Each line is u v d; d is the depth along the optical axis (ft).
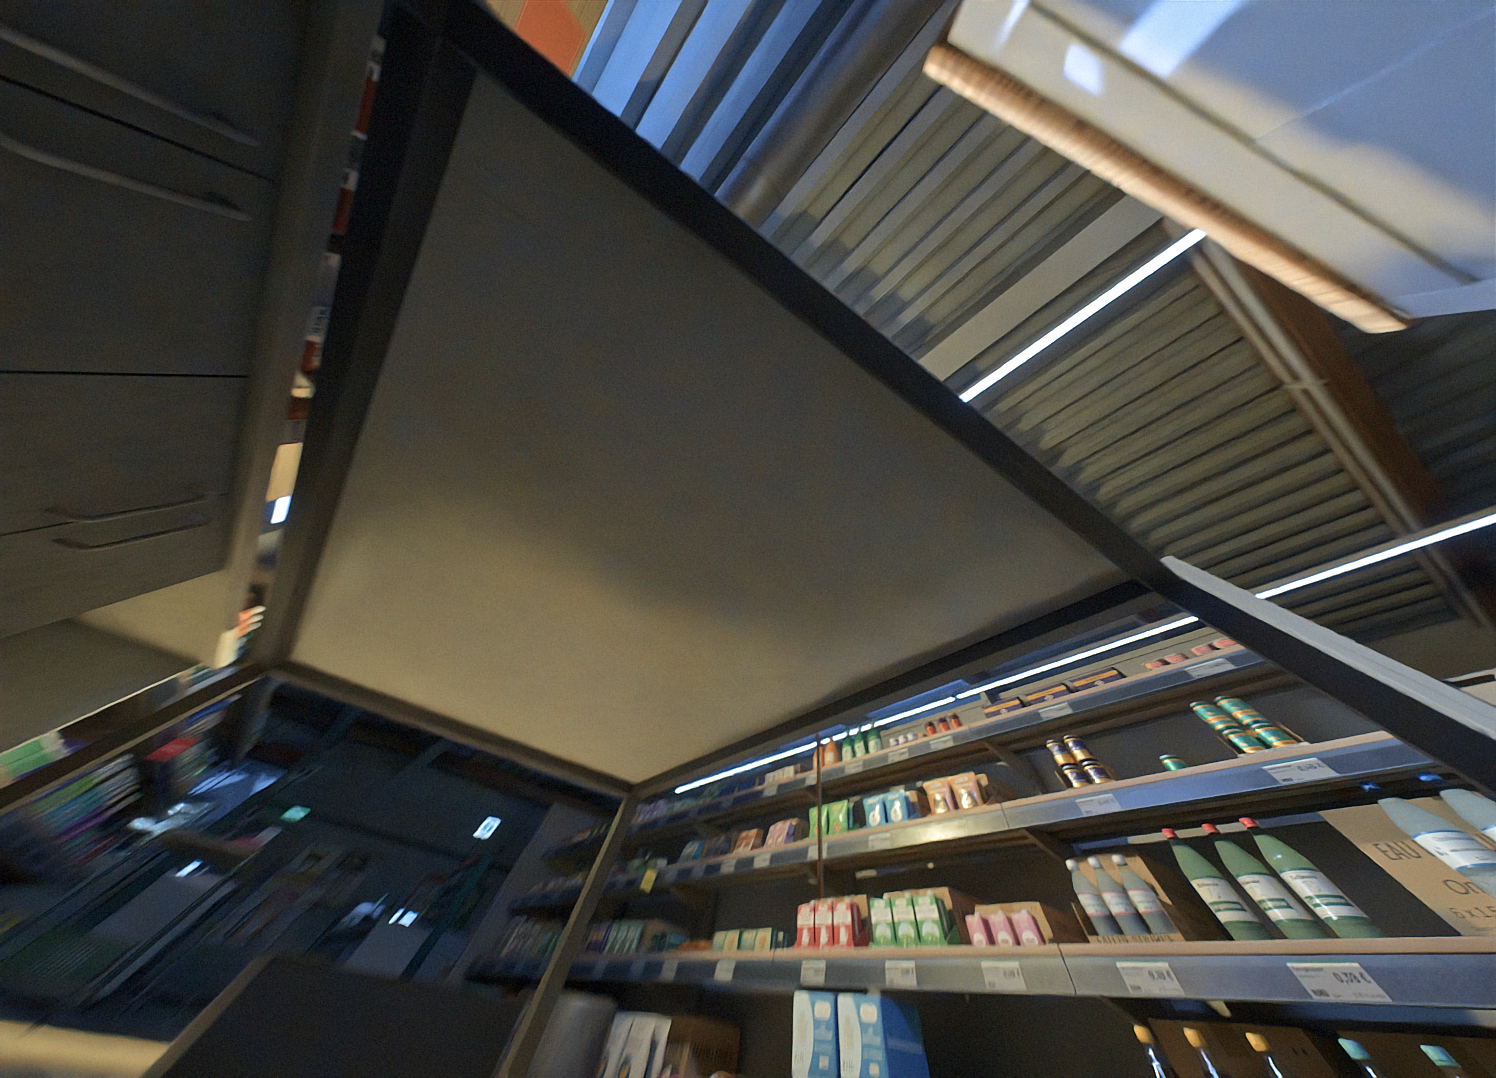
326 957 14.577
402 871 23.643
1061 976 3.184
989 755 6.007
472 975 9.344
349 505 2.289
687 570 2.315
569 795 29.160
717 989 6.425
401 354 1.726
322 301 1.908
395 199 1.289
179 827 24.010
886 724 19.682
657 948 6.335
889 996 4.919
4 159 0.977
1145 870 3.625
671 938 6.395
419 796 26.572
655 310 1.518
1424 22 0.684
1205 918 3.548
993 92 1.106
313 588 2.800
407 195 1.303
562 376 1.709
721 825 8.924
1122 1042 3.587
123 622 3.307
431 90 1.138
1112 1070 3.514
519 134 1.259
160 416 1.684
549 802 28.101
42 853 5.520
